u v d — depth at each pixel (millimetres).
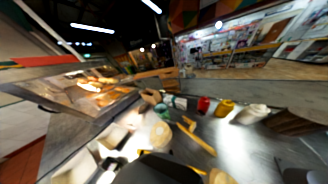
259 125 287
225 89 1662
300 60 2299
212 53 2834
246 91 1468
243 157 216
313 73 1628
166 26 2735
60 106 287
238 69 2698
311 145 214
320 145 211
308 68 1868
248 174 187
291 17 2566
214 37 3718
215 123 326
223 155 227
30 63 638
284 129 235
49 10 2716
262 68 2390
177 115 405
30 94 233
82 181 229
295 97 1130
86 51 4810
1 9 827
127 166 53
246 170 194
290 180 160
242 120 292
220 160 219
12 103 1009
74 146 344
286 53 2854
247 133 269
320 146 209
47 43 1126
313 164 184
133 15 2980
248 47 2280
